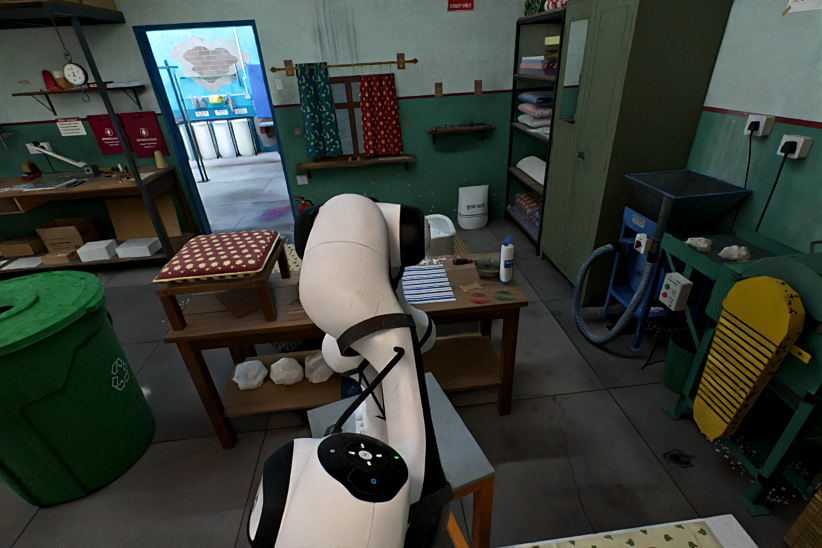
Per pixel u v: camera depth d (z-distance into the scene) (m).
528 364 2.391
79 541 1.621
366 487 0.262
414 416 0.419
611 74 2.251
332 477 0.262
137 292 3.428
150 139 3.702
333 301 0.442
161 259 4.002
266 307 1.626
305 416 2.131
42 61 3.359
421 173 4.159
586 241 2.715
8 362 1.412
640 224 2.272
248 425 2.098
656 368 2.305
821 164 1.687
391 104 3.663
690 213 2.061
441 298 1.745
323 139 3.817
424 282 1.875
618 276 2.768
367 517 0.253
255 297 1.820
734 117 2.070
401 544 0.272
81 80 2.971
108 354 1.759
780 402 1.626
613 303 2.905
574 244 2.890
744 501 1.615
